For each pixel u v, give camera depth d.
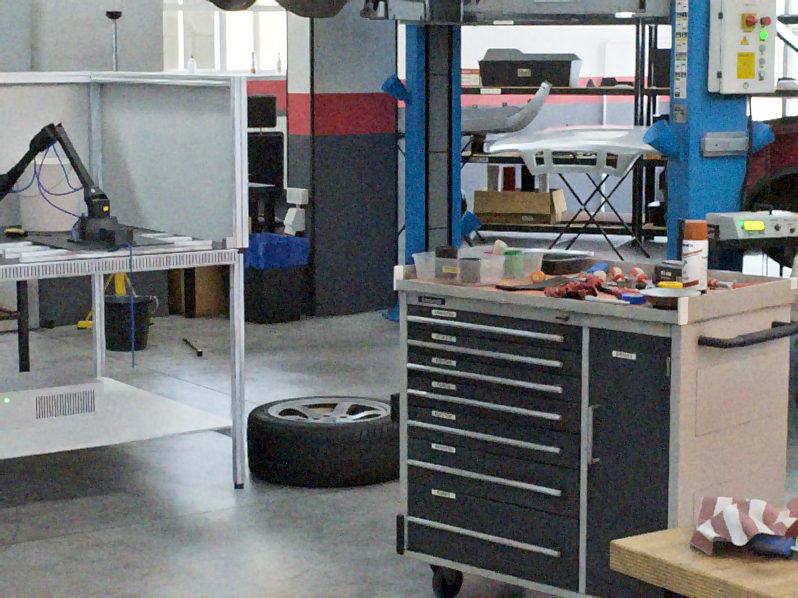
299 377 8.629
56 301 10.185
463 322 4.862
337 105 10.516
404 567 5.473
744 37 7.416
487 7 8.033
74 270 5.943
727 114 7.586
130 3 10.227
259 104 11.379
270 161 11.468
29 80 7.047
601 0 7.792
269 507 6.188
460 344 4.878
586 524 4.651
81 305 10.274
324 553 5.625
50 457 6.945
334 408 6.921
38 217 6.855
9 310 7.496
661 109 17.105
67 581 5.330
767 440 4.730
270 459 6.514
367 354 9.276
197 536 5.821
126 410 6.689
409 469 5.057
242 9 9.133
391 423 6.529
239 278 6.345
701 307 4.429
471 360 4.858
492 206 14.633
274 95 11.400
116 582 5.320
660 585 2.506
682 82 7.597
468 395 4.877
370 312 10.749
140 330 9.369
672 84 7.673
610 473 4.575
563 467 4.683
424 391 4.975
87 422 6.474
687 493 4.473
